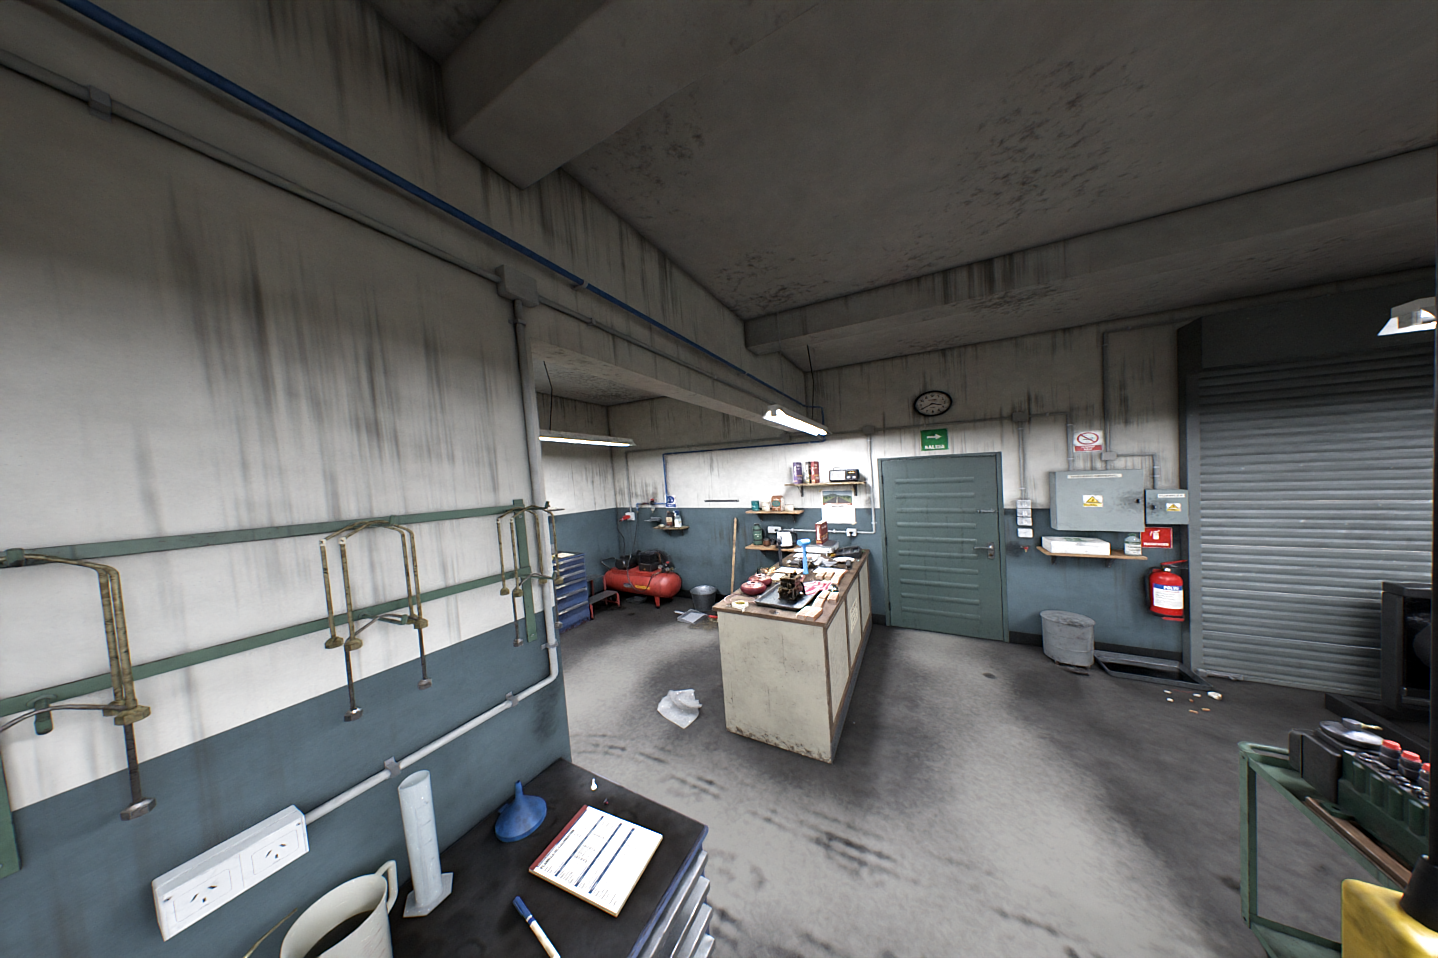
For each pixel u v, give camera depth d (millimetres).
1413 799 715
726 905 1221
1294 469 2195
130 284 491
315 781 617
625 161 1110
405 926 634
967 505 3001
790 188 1242
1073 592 2735
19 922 414
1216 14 802
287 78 626
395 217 750
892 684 2435
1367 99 1012
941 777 1689
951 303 1798
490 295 913
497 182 942
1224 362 2157
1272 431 2228
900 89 933
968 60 873
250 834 544
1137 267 1533
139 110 502
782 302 2064
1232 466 2308
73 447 452
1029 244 1616
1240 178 1281
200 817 519
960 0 760
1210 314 2311
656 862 723
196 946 511
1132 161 1189
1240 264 1860
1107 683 2348
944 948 1088
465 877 710
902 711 2160
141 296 497
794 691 1854
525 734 940
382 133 737
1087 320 2516
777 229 1447
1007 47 849
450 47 804
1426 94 1004
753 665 1950
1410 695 1832
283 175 616
